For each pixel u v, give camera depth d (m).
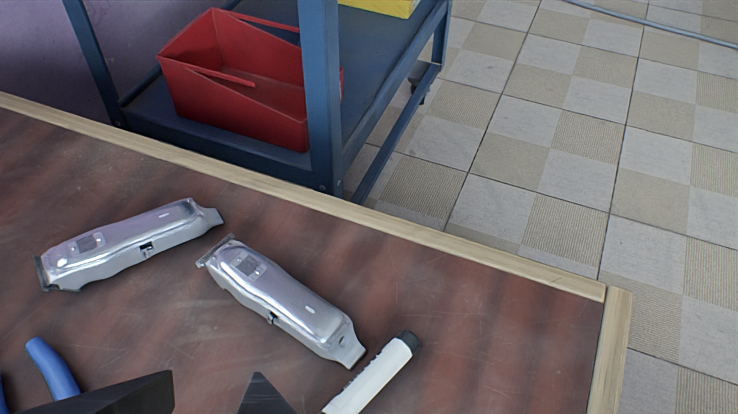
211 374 0.444
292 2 1.223
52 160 0.594
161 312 0.479
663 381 0.995
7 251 0.517
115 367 0.446
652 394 0.980
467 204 1.256
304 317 0.443
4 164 0.589
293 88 1.026
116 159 0.596
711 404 0.970
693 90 1.532
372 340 0.465
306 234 0.535
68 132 0.622
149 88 1.025
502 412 0.428
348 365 0.445
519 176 1.314
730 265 1.159
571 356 0.458
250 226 0.540
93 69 0.905
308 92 0.763
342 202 0.560
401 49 1.115
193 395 0.433
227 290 0.494
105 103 0.956
